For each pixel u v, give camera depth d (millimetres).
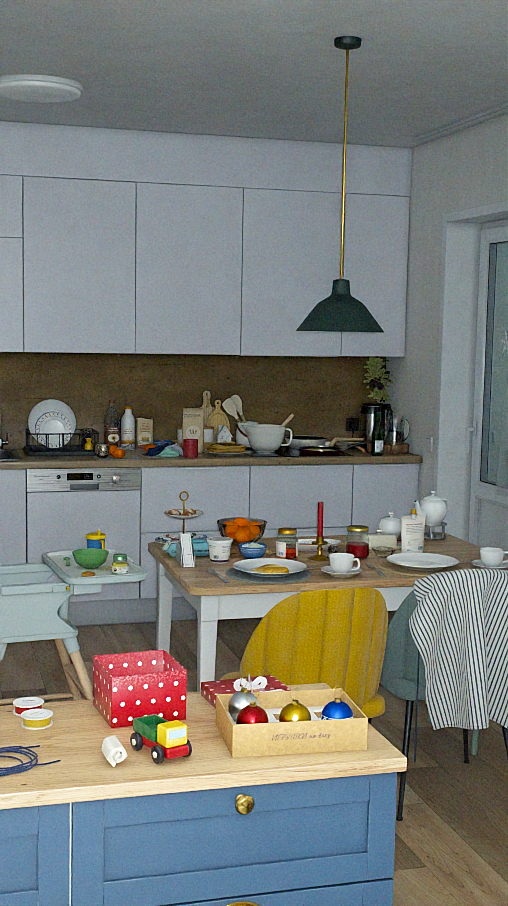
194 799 1984
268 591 3875
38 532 6015
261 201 6427
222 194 6363
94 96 5319
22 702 2266
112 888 1961
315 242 6538
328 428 6996
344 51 4365
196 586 3833
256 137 6375
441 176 6261
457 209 6076
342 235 4254
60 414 6330
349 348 6663
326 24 3984
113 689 2179
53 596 3918
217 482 6249
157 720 2107
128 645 5824
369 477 6487
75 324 6222
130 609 6251
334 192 6546
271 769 2001
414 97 5203
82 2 3773
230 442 6666
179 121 5923
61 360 6516
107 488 6086
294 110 5563
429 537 4759
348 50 4183
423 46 4268
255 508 6324
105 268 6233
